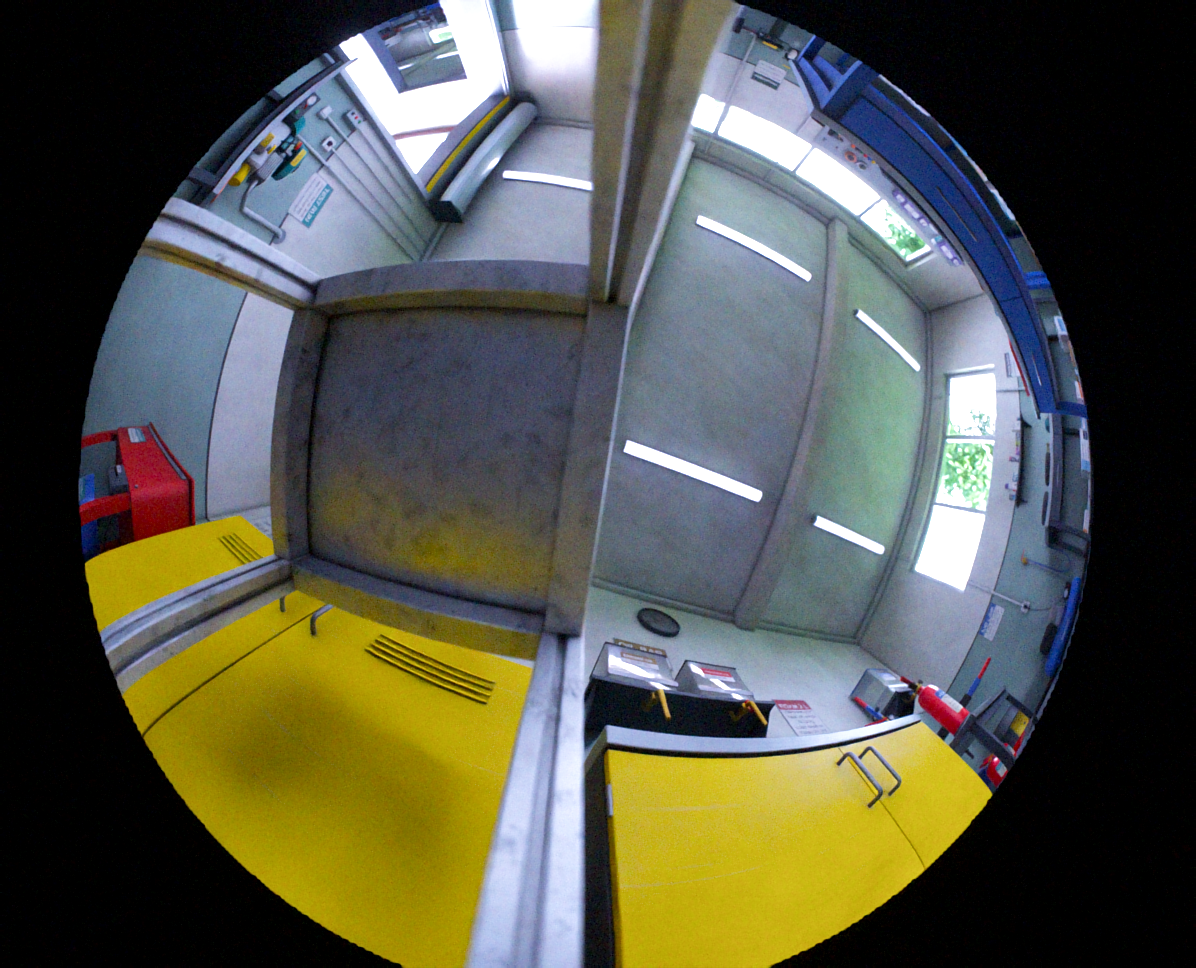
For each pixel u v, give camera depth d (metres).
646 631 1.788
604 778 0.284
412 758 0.245
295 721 0.196
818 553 2.304
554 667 0.221
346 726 0.238
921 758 0.224
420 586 0.295
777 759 0.321
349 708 0.265
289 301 0.195
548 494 0.284
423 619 0.259
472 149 1.565
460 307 0.262
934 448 1.983
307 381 0.252
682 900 0.106
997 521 1.058
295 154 0.332
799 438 2.183
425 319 0.263
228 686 0.159
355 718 0.256
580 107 1.531
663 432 2.185
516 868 0.062
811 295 2.032
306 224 0.828
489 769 0.275
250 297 0.754
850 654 2.086
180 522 0.338
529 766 0.121
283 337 1.101
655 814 0.224
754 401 2.155
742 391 2.147
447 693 0.373
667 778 0.282
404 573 0.293
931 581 1.719
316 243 0.980
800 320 2.066
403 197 1.368
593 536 0.249
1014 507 0.859
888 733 0.353
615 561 2.296
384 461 0.279
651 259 1.876
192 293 0.375
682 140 0.068
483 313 0.263
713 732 0.913
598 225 0.134
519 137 1.816
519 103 1.436
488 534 0.288
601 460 0.242
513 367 0.270
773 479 2.226
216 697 0.130
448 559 0.291
